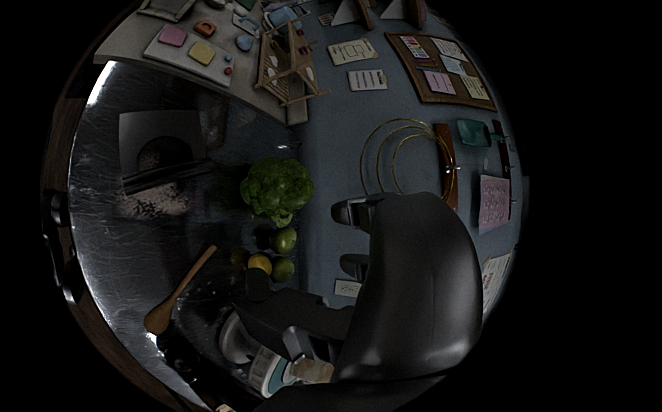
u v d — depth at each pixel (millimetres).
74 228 52
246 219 338
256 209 281
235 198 314
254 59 412
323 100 515
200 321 201
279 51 487
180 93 195
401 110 364
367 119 434
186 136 214
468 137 209
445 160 286
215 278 254
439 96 262
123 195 132
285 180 261
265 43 406
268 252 396
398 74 343
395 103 373
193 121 224
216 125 271
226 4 217
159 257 171
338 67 468
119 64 73
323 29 476
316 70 521
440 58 200
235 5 273
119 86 93
